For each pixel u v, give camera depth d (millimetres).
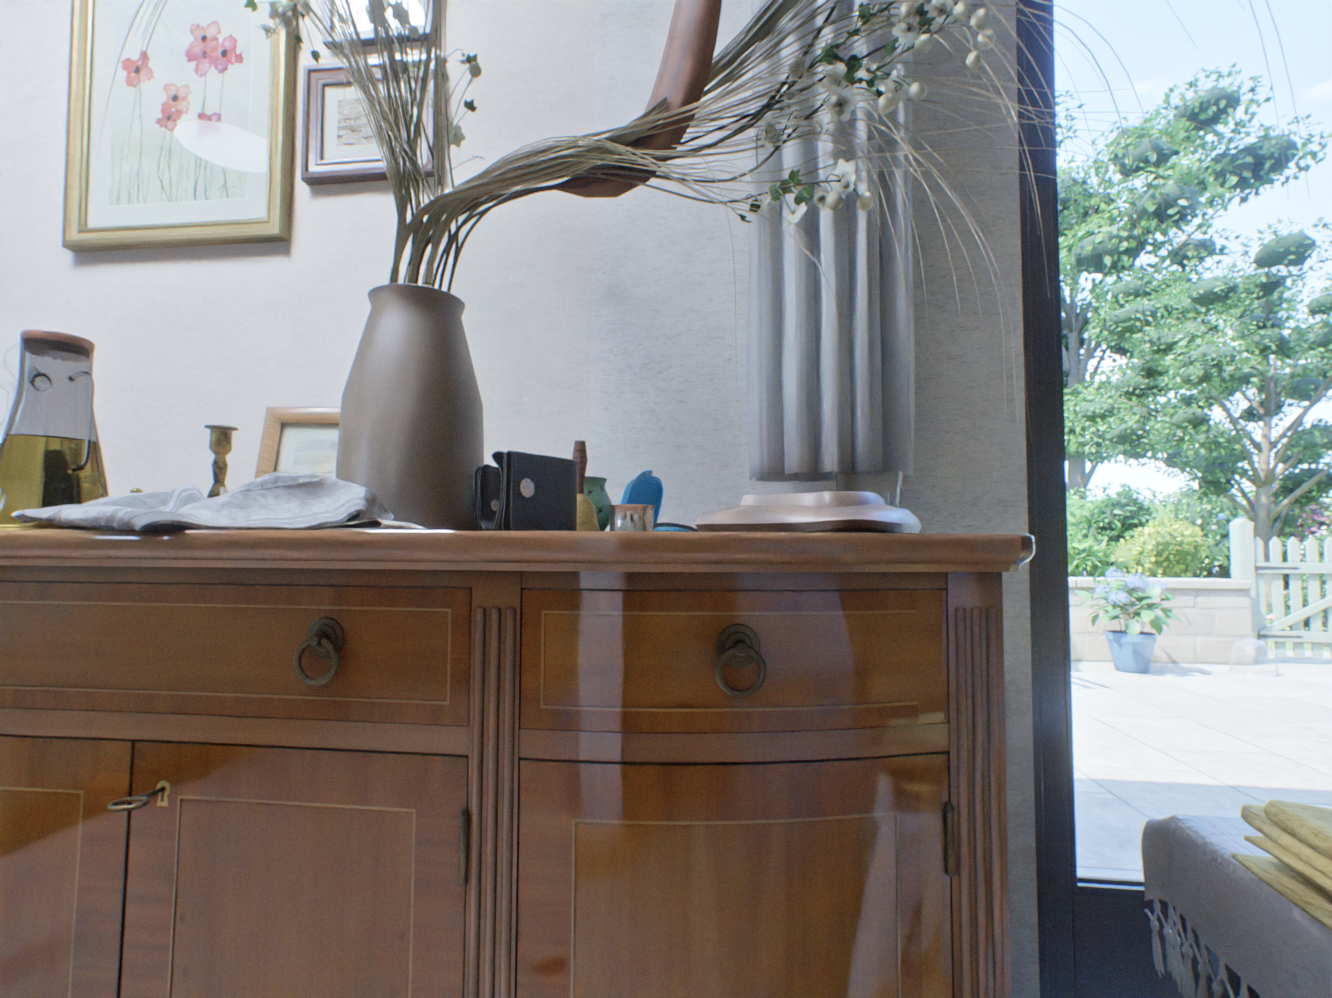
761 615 533
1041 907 1107
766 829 524
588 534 509
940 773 553
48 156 1257
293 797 555
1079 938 1133
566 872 523
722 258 1084
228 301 1193
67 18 1269
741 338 1073
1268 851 676
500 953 525
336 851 548
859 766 537
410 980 533
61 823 581
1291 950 652
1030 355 1159
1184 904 817
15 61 1278
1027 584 997
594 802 524
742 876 520
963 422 1022
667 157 773
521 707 535
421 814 540
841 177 706
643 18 1125
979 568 548
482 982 526
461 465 819
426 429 792
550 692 533
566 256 1118
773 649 532
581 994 517
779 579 536
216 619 573
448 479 805
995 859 547
